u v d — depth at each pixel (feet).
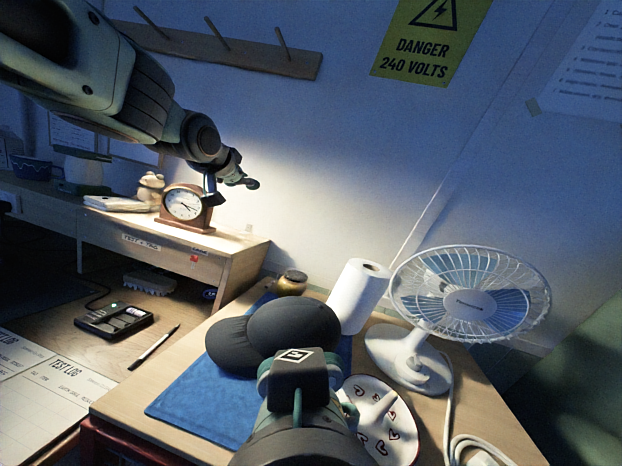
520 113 1.486
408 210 1.824
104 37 0.369
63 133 2.345
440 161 1.671
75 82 0.353
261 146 1.943
